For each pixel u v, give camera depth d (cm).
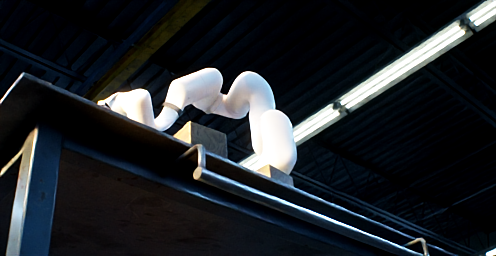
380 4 526.5
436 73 502.5
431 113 668.6
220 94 188.7
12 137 101.1
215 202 114.1
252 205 121.2
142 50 435.9
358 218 134.8
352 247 138.5
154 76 586.4
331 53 576.4
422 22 541.7
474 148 733.5
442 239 795.8
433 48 438.3
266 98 180.8
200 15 524.1
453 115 667.9
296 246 145.3
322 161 737.4
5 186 104.4
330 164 744.7
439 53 439.6
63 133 96.4
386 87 469.4
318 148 708.0
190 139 114.3
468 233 864.2
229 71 589.0
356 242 140.7
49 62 461.7
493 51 582.9
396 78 462.5
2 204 120.1
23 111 95.4
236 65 582.4
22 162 92.6
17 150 98.7
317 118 496.7
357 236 119.3
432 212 812.3
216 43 550.0
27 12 507.0
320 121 506.0
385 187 801.7
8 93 91.6
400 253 128.2
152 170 106.8
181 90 174.1
